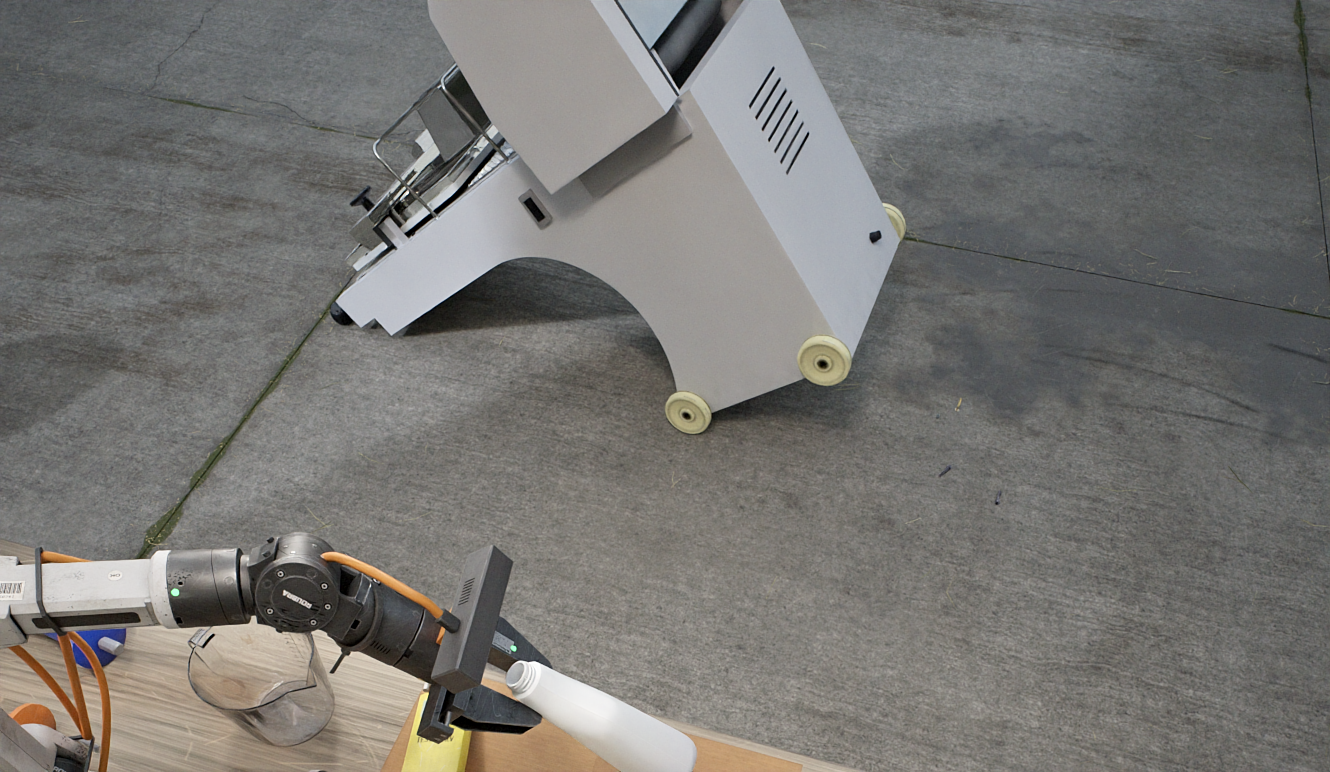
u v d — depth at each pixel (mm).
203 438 2446
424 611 719
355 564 663
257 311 2711
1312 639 2159
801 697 2061
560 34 1662
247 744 1036
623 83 1695
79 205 2966
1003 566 2259
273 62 3436
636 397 2546
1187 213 3020
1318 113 3345
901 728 2024
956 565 2259
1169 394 2579
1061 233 2956
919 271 2847
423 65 3439
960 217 2993
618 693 2061
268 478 2376
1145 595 2219
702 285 2104
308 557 659
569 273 2820
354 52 3481
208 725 1047
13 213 2940
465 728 745
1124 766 1983
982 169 3135
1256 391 2590
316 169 3086
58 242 2867
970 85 3415
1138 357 2656
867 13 3688
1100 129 3272
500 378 2578
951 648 2134
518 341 2658
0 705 1057
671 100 1728
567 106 1773
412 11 3649
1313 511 2363
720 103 1817
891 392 2569
